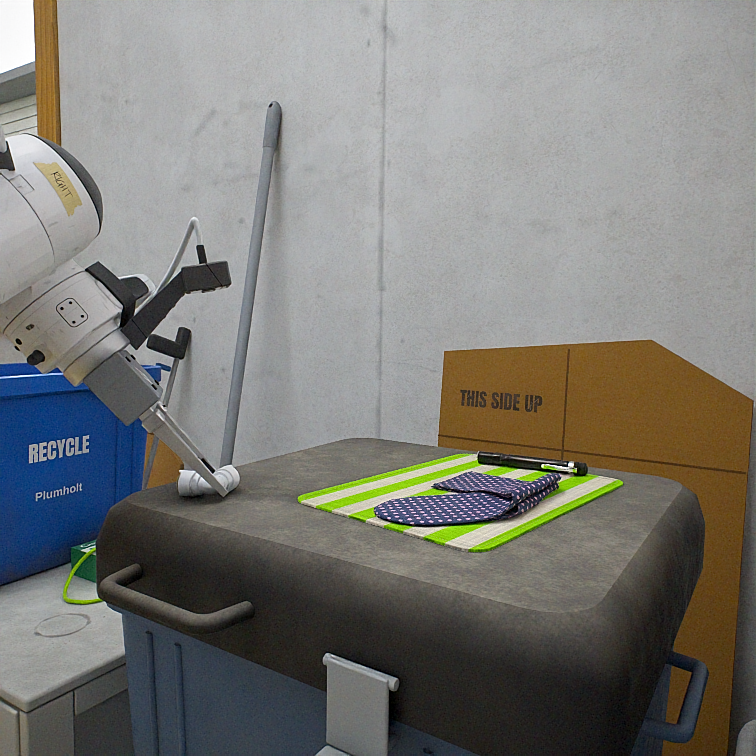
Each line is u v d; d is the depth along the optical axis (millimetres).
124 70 1584
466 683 385
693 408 924
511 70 1055
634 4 949
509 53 1055
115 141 1620
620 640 380
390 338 1215
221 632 499
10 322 536
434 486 645
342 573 448
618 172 975
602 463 992
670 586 500
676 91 926
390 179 1193
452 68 1111
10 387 847
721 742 901
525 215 1058
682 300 938
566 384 1023
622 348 977
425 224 1159
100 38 1626
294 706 490
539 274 1051
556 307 1039
